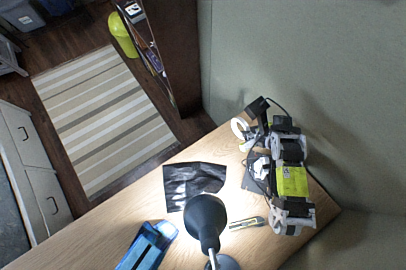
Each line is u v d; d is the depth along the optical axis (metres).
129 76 1.817
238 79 0.854
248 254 0.659
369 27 0.347
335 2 0.368
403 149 0.418
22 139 1.400
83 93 1.754
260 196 0.726
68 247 0.673
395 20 0.316
